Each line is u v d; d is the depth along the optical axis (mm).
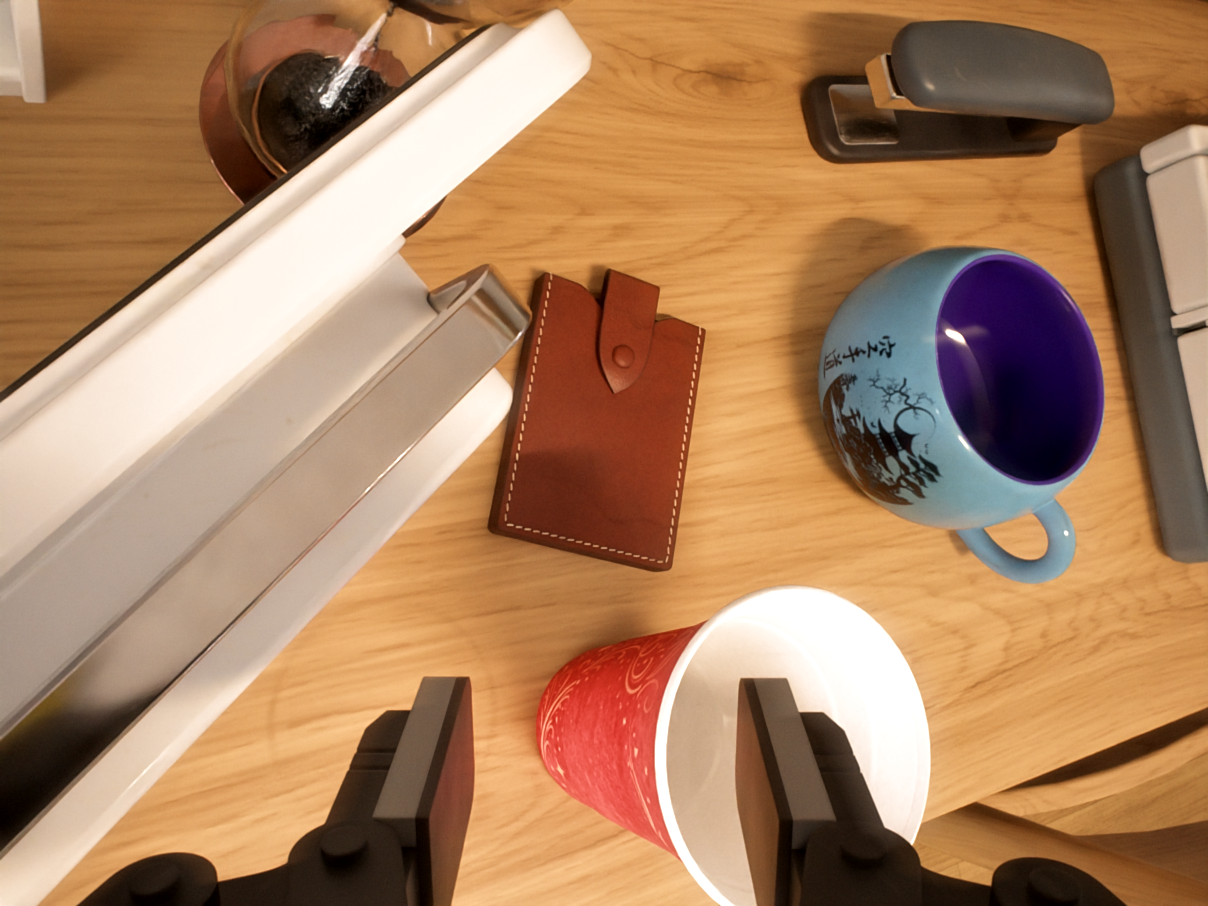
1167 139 461
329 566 195
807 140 425
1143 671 462
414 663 315
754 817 138
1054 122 454
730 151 406
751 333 395
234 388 185
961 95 389
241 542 157
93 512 172
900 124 440
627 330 356
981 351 432
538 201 363
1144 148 472
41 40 264
